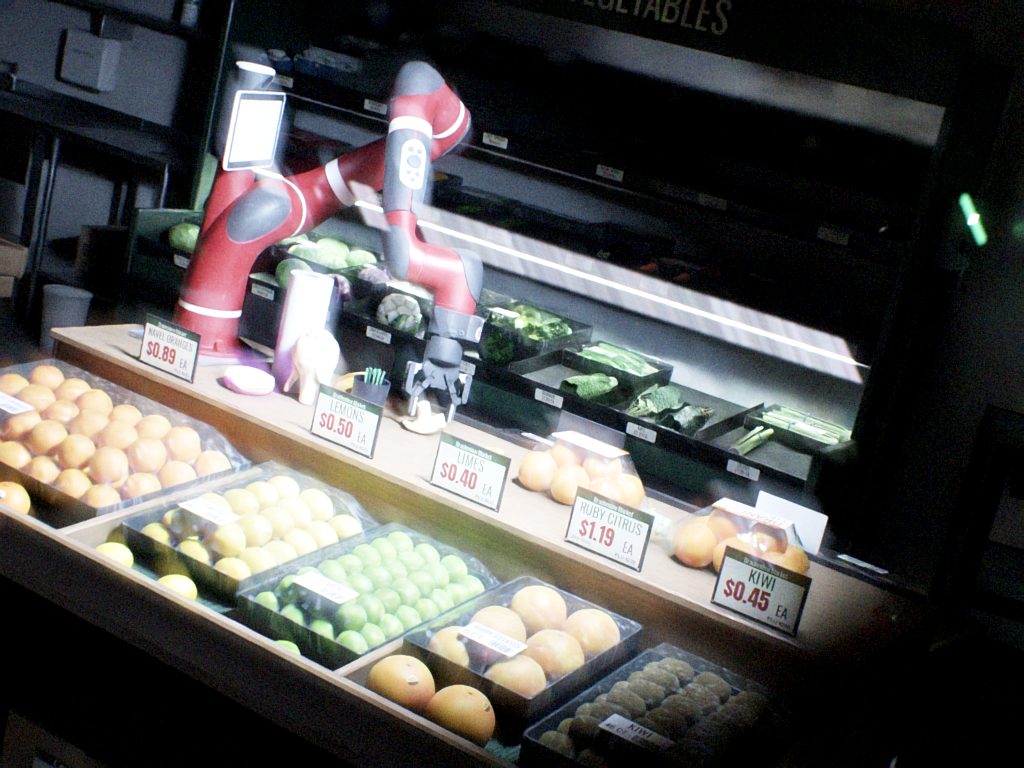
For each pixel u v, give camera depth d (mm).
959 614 3272
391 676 2244
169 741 3002
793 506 2896
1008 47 5305
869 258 5165
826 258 5622
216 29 6897
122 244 6904
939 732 4264
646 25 5253
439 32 6301
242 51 6423
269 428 2948
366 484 2857
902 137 5337
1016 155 5319
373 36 6517
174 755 2955
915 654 2701
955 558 4197
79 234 7690
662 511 2970
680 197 5467
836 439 5232
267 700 2331
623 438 3069
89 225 7064
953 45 4727
